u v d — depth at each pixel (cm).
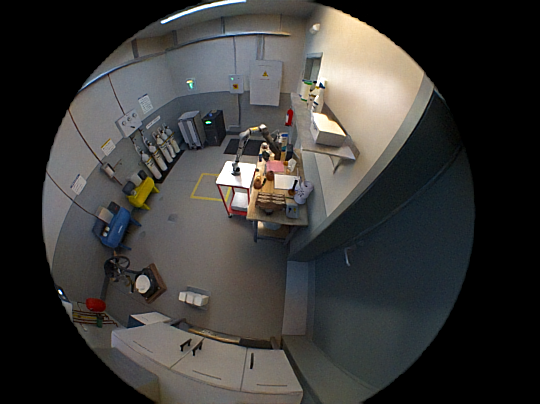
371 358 36.8
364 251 76.8
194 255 186.0
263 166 154.8
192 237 200.4
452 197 21.1
